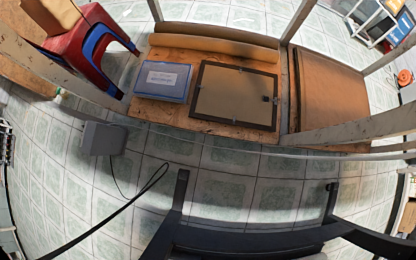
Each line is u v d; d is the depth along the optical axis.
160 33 0.563
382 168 0.604
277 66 0.593
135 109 0.529
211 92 0.541
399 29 0.521
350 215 0.528
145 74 0.524
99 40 0.516
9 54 0.077
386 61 0.400
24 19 0.305
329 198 0.535
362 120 0.168
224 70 0.569
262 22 0.935
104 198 0.583
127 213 0.569
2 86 0.603
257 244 0.333
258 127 0.503
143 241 0.523
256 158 0.671
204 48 0.565
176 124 0.515
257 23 0.929
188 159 0.668
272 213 0.584
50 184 0.558
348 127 0.201
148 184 0.625
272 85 0.554
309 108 0.504
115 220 0.549
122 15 0.964
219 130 0.511
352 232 0.282
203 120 0.521
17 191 0.446
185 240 0.328
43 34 0.503
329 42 0.920
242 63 0.592
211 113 0.518
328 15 1.047
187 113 0.528
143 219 0.566
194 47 0.568
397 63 0.910
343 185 0.603
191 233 0.375
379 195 0.534
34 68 0.141
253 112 0.521
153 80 0.516
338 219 0.414
